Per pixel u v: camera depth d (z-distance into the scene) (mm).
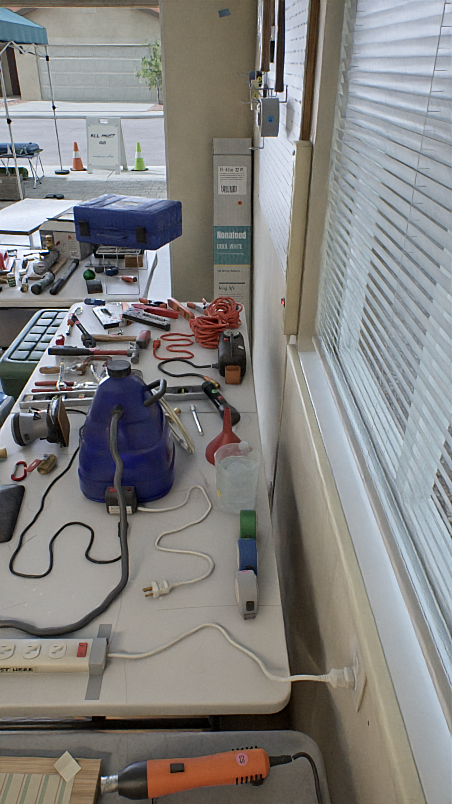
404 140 799
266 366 2401
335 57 1155
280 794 826
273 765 823
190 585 1157
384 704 678
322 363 1343
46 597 1128
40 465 1445
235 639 1050
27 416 1537
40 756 868
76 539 1265
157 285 4831
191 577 1175
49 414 1517
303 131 1303
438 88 672
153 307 2331
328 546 1105
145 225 2456
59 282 2628
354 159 1086
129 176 9315
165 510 1343
